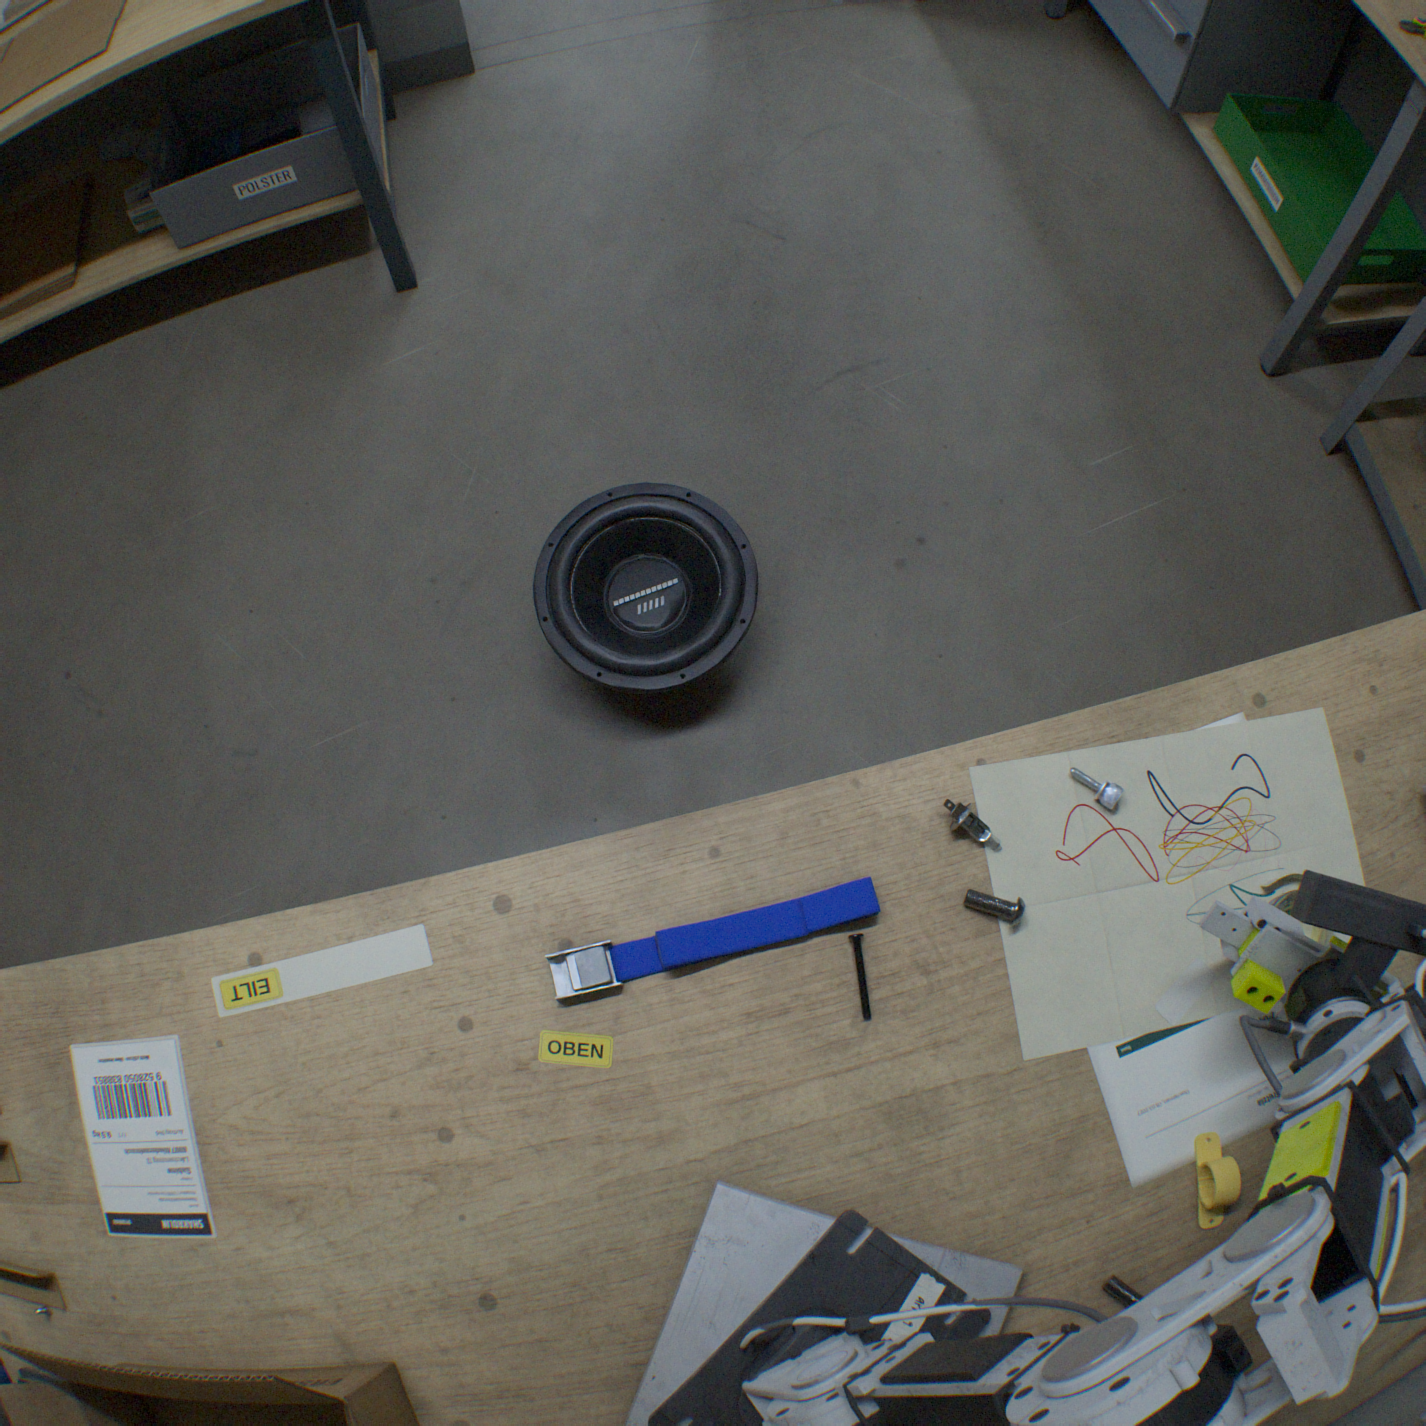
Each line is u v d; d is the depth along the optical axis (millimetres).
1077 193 2126
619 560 1730
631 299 2032
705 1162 748
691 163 2140
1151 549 1878
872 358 1991
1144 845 814
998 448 1936
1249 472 1928
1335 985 654
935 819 822
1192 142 2190
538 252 2070
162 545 1886
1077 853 813
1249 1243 379
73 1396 549
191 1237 719
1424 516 1774
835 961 791
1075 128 2188
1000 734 841
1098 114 2206
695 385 1973
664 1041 774
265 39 1938
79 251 1841
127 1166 733
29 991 774
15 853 1710
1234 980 699
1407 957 783
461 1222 732
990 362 1991
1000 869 810
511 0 2327
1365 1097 510
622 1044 773
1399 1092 566
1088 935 794
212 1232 721
